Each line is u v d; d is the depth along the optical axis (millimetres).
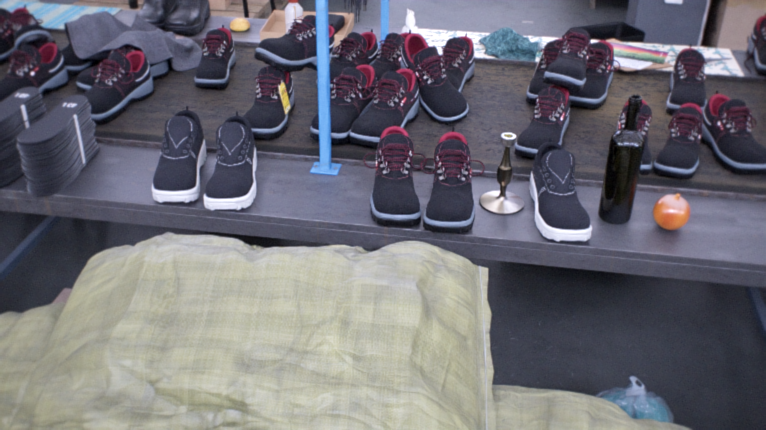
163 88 2566
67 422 1337
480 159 2183
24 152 1927
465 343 1520
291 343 1386
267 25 2998
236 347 1377
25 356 1642
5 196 2020
